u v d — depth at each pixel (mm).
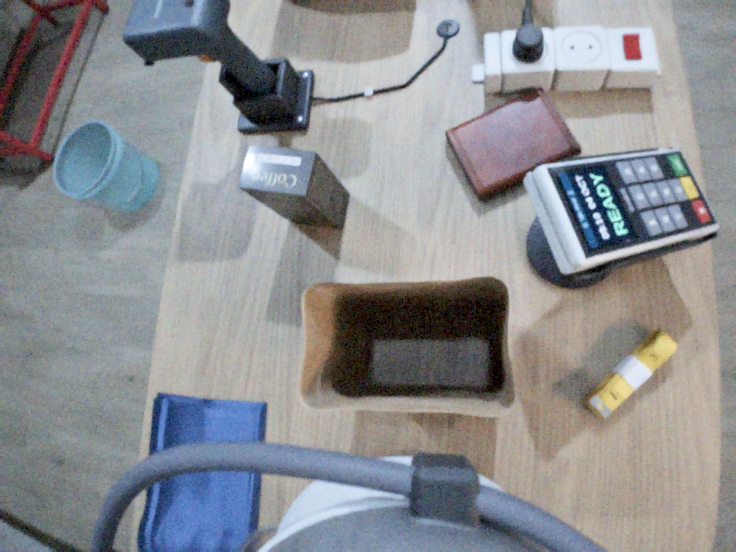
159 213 1706
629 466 362
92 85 2019
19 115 2134
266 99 492
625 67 416
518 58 438
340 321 348
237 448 76
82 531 1454
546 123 439
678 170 330
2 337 1781
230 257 515
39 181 1952
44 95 2113
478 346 422
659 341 359
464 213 458
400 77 519
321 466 73
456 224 457
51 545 1470
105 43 2079
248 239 515
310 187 389
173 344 506
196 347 497
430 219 466
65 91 2069
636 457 363
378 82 525
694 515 336
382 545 62
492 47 456
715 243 1187
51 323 1720
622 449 368
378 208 484
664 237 301
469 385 413
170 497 454
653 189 313
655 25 456
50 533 1486
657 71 410
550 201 292
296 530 75
